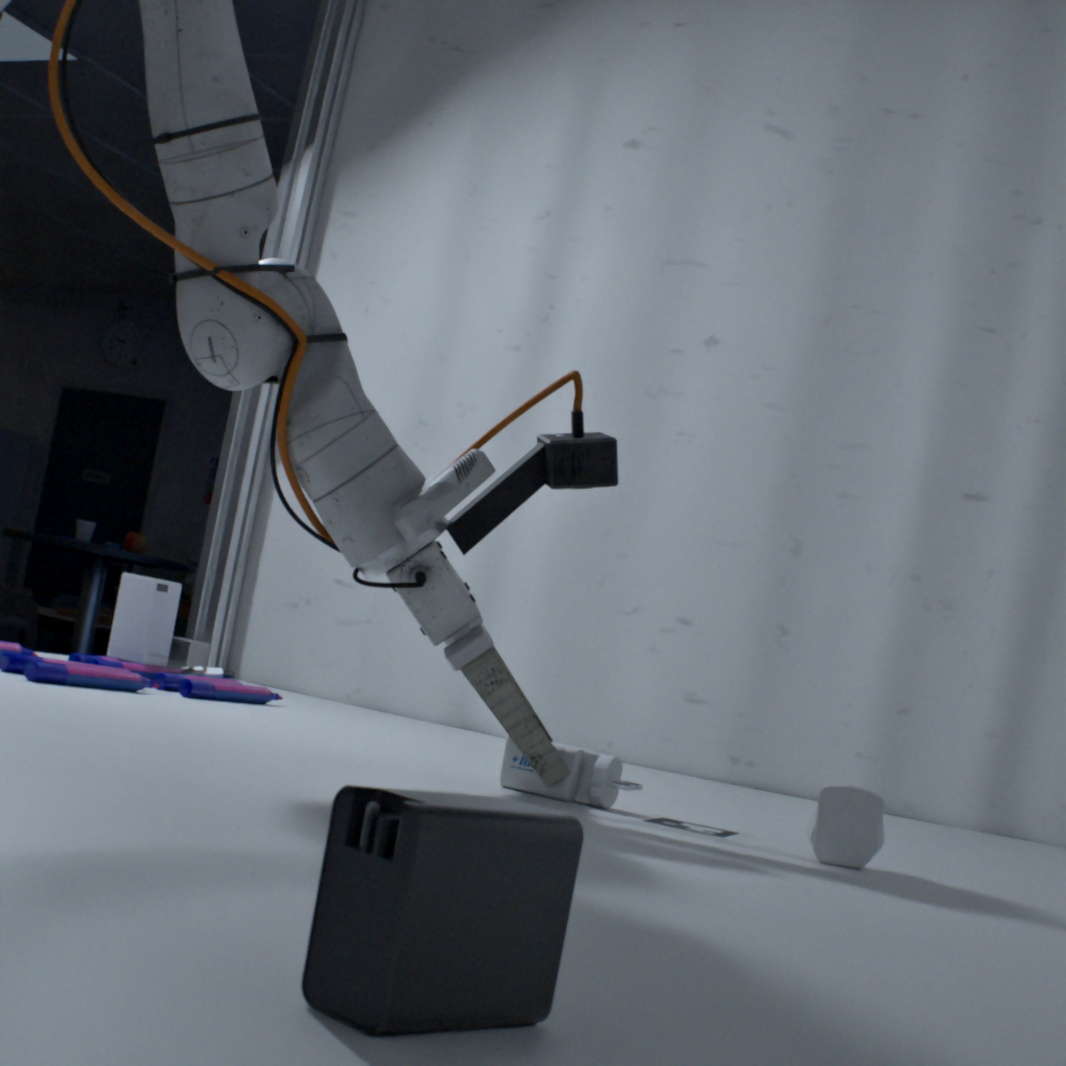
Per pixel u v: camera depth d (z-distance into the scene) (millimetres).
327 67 1828
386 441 1027
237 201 962
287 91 5245
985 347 1555
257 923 463
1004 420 1540
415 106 1832
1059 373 1521
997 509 1530
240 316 971
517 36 1796
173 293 9379
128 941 403
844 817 946
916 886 900
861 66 1640
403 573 1022
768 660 1592
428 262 1789
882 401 1590
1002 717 1496
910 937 682
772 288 1641
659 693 1626
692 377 1666
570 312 1726
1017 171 1566
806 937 635
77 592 9572
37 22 4916
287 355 1009
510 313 1746
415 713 1718
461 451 1746
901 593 1550
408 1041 361
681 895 700
